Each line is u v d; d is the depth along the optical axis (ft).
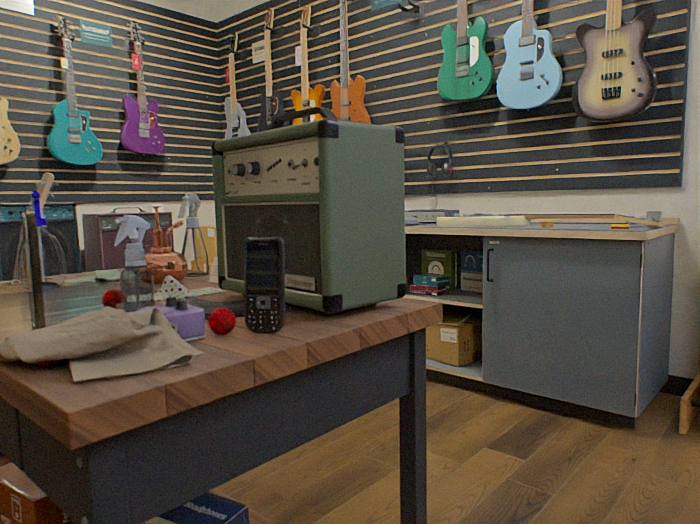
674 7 7.537
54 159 11.860
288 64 12.948
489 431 6.927
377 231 2.633
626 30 7.619
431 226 8.429
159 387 1.672
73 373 1.744
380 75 11.120
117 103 12.792
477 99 9.753
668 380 8.080
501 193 9.640
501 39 9.286
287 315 2.674
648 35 7.544
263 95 13.078
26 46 11.274
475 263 9.174
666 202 7.900
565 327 7.135
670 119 7.746
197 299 3.158
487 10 9.419
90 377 1.708
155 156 13.601
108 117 12.652
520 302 7.530
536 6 8.826
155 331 1.998
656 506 5.179
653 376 7.247
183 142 14.172
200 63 14.412
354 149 2.490
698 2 7.395
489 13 9.385
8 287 3.836
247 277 2.304
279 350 2.045
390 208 2.685
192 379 1.760
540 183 9.079
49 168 11.752
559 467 5.966
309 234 2.561
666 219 7.838
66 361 1.958
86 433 1.510
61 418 1.507
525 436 6.759
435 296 8.855
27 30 11.270
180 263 3.835
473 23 9.607
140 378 1.746
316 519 5.088
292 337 2.235
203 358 1.958
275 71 13.288
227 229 3.151
